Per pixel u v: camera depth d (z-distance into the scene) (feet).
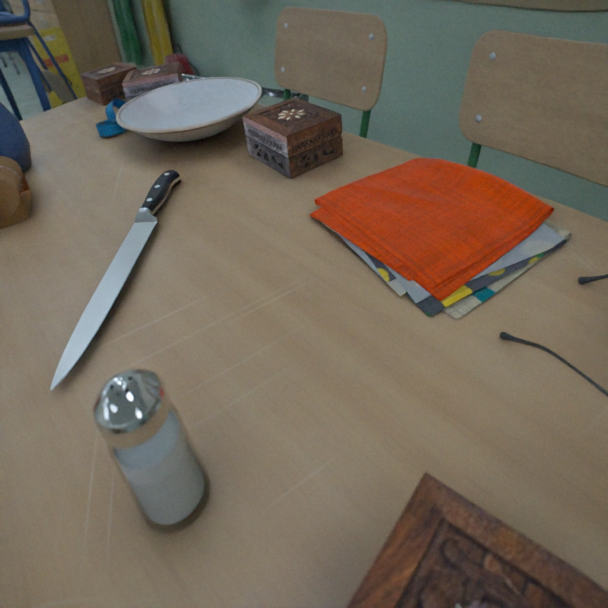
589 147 1.953
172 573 0.699
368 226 1.343
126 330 1.148
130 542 0.741
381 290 1.178
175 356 1.062
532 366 0.947
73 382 1.027
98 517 0.777
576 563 0.653
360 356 1.010
